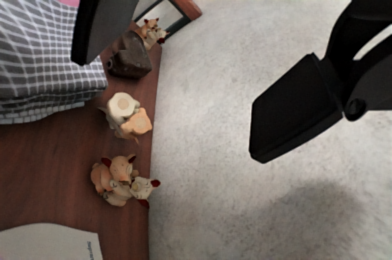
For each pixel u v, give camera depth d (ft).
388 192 0.318
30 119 0.455
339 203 0.374
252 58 0.911
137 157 0.935
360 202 0.335
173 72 1.347
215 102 0.929
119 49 1.017
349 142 0.437
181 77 1.242
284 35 0.840
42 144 0.515
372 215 0.316
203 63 1.161
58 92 0.501
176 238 0.693
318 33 0.689
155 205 0.852
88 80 0.604
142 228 0.760
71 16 0.542
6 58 0.318
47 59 0.420
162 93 1.298
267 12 1.020
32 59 0.364
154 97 1.277
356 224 0.322
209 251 0.582
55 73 0.460
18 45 0.347
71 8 0.528
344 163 0.425
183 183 0.815
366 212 0.322
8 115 0.360
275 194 0.553
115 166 0.579
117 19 0.175
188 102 1.064
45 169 0.490
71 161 0.618
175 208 0.774
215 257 0.555
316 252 0.346
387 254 0.293
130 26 1.371
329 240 0.340
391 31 0.474
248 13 1.143
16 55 0.335
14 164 0.386
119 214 0.701
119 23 0.189
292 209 0.490
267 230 0.506
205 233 0.633
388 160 0.338
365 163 0.363
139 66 1.037
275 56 0.819
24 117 0.425
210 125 0.878
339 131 0.486
